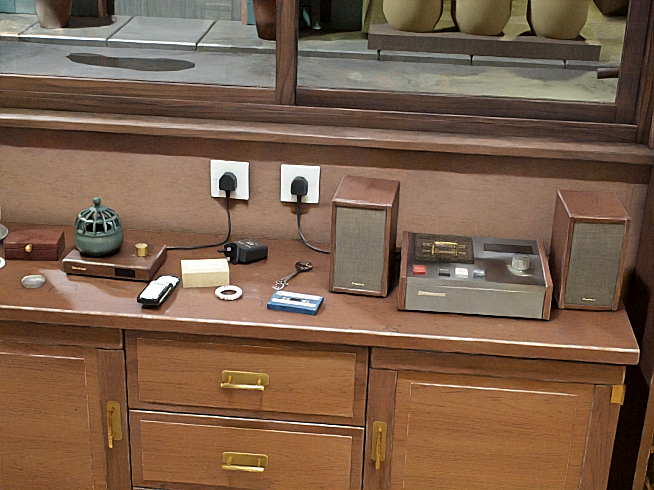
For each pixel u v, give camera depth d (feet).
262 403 7.248
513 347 6.853
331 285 7.361
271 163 7.992
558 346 6.824
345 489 7.467
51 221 8.346
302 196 8.038
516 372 6.979
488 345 6.863
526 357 6.933
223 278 7.411
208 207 8.179
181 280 7.493
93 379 7.328
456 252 7.269
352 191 7.272
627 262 8.051
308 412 7.243
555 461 7.249
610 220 6.980
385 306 7.228
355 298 7.322
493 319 7.105
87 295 7.244
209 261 7.525
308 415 7.264
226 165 7.996
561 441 7.183
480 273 7.086
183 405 7.323
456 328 6.977
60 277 7.479
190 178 8.098
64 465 7.631
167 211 8.223
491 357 6.951
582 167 7.788
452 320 7.075
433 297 7.102
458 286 7.054
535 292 7.023
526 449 7.232
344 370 7.088
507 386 7.060
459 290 7.064
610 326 7.064
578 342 6.855
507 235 8.051
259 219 8.181
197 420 7.361
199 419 7.356
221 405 7.283
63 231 7.857
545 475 7.301
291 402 7.224
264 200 8.115
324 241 8.205
